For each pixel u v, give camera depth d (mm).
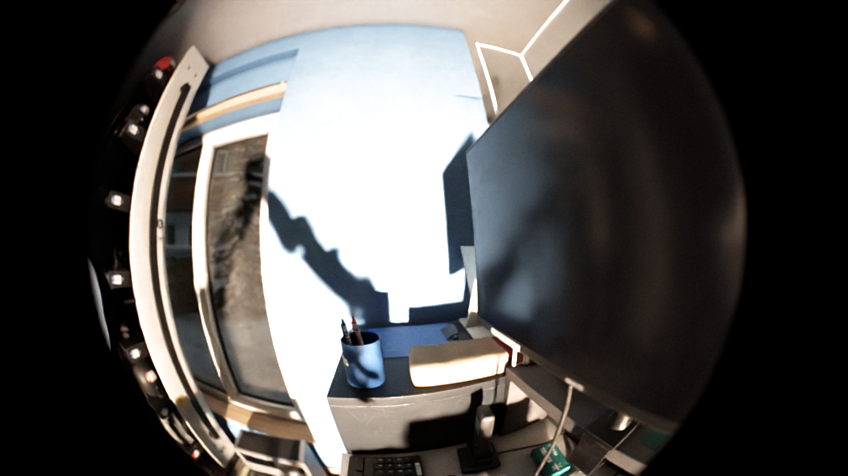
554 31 792
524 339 237
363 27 859
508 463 241
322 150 788
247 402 741
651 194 84
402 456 298
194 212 813
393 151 827
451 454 308
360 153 808
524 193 241
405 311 789
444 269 821
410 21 879
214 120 770
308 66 801
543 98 178
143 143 326
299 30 780
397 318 782
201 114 691
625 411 66
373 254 788
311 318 735
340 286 762
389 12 795
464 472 236
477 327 674
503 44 1030
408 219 816
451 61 906
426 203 829
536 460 212
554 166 184
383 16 821
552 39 870
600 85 104
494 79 1428
